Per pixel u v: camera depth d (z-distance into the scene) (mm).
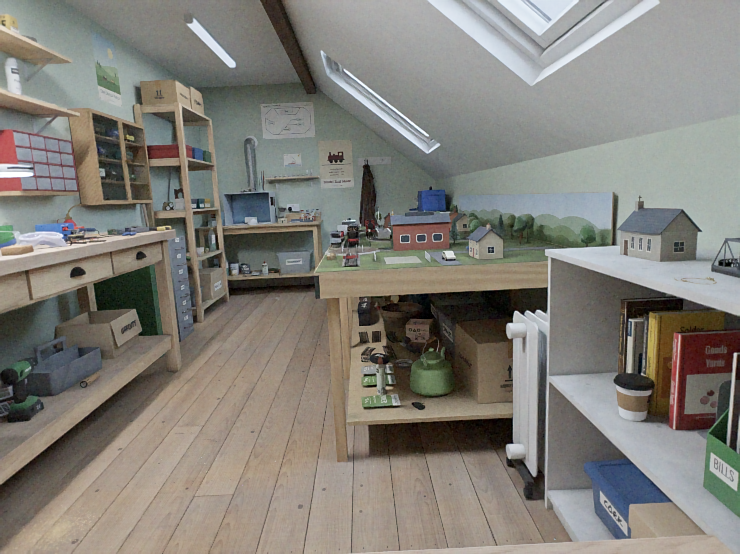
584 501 1495
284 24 3355
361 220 5789
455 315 2474
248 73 5068
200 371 3037
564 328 1470
